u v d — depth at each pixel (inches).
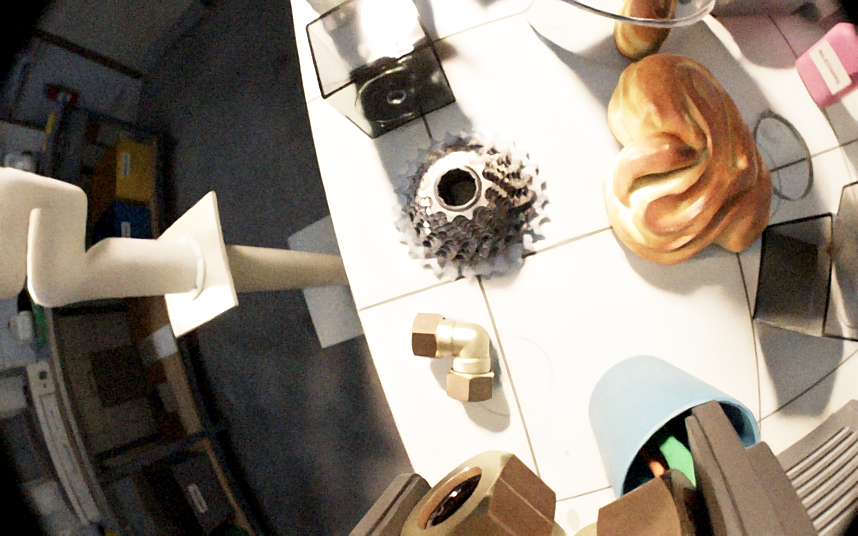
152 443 48.68
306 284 33.55
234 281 23.00
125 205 43.86
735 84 7.20
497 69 9.08
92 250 12.11
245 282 24.29
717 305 7.57
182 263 17.98
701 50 7.45
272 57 51.40
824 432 5.22
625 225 7.38
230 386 52.45
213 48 56.66
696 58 7.52
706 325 7.65
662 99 6.26
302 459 48.74
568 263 8.65
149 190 50.42
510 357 8.98
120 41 48.38
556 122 8.70
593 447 8.36
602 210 8.43
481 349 8.18
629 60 7.54
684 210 6.63
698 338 7.71
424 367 9.53
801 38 5.99
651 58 6.60
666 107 6.24
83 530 22.81
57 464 18.88
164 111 60.40
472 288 9.23
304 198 48.40
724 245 6.96
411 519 2.44
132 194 45.83
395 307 9.74
